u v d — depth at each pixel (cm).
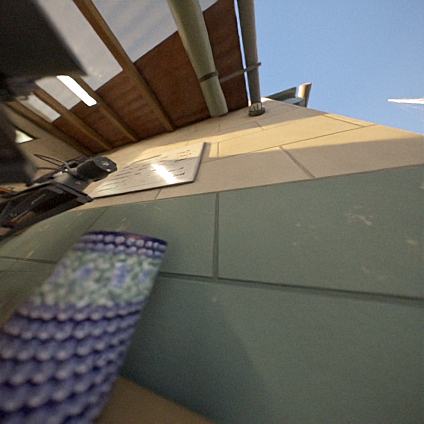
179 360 13.6
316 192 24.1
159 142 117.3
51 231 47.0
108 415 9.4
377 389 9.5
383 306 12.2
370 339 11.1
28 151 160.9
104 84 123.1
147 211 37.2
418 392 9.0
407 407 8.8
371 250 15.5
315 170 28.6
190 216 29.9
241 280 17.3
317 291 14.3
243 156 44.5
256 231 22.0
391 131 30.5
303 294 14.5
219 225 25.4
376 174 23.1
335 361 10.9
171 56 96.3
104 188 62.3
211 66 77.5
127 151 136.5
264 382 11.1
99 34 85.0
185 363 13.3
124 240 13.8
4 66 8.8
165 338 15.3
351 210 19.7
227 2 71.5
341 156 29.4
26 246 44.2
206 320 15.3
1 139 7.1
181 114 133.7
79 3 75.2
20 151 8.1
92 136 174.5
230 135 67.1
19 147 7.8
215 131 83.4
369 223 17.7
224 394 11.3
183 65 99.5
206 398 11.4
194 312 16.3
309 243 18.1
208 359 13.1
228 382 11.7
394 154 25.2
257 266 18.0
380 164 24.4
